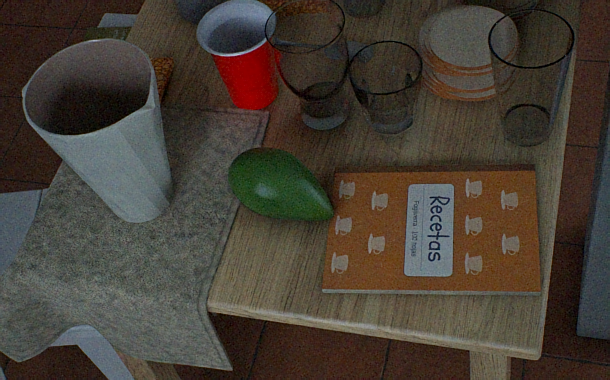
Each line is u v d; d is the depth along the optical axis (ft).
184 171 3.700
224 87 3.962
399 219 3.377
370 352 5.809
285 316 3.262
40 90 3.253
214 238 3.480
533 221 3.279
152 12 4.328
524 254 3.206
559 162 3.451
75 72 3.340
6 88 7.802
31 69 7.893
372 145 3.641
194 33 4.195
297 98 3.855
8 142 7.419
